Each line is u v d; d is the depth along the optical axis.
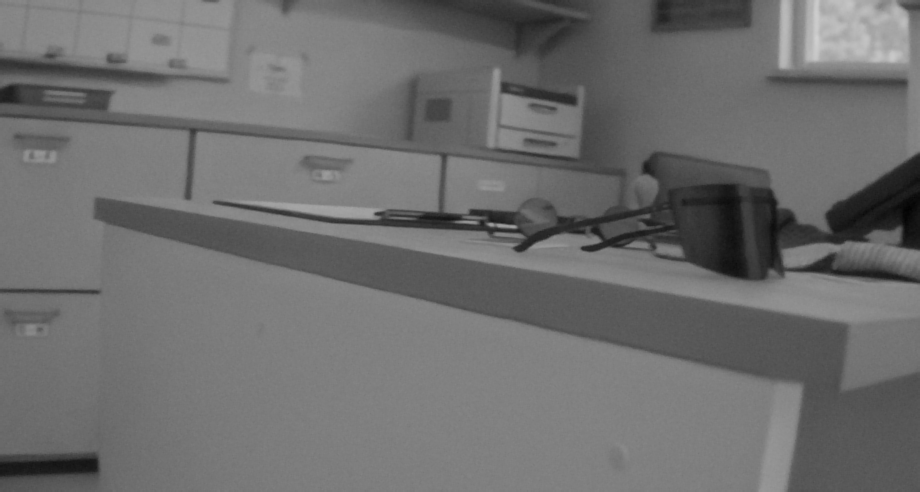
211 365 0.768
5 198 1.967
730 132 2.940
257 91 2.889
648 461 0.413
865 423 1.067
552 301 0.462
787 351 0.358
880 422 1.050
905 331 0.376
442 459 0.527
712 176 2.011
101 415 1.010
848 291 0.494
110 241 0.983
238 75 2.842
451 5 3.297
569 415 0.452
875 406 1.057
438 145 2.732
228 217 0.752
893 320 0.365
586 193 3.152
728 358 0.380
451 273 0.523
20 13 2.353
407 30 3.222
